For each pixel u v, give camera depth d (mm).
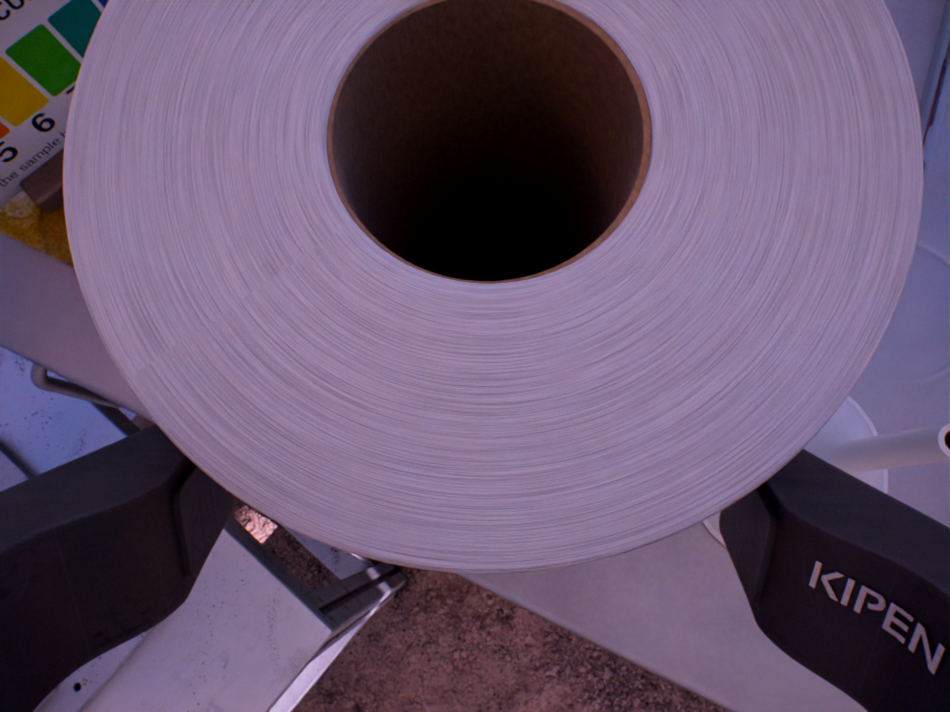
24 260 344
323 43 98
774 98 96
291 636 595
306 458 88
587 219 143
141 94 98
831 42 97
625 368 89
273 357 90
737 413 88
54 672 96
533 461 87
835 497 102
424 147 135
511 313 90
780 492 103
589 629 300
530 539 85
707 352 89
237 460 88
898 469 308
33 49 292
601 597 303
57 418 641
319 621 597
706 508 86
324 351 90
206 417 89
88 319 336
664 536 85
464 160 147
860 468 236
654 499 86
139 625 104
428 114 126
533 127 132
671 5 99
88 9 295
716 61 97
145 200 95
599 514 86
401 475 87
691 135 95
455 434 87
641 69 97
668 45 98
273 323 91
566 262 92
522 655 1031
